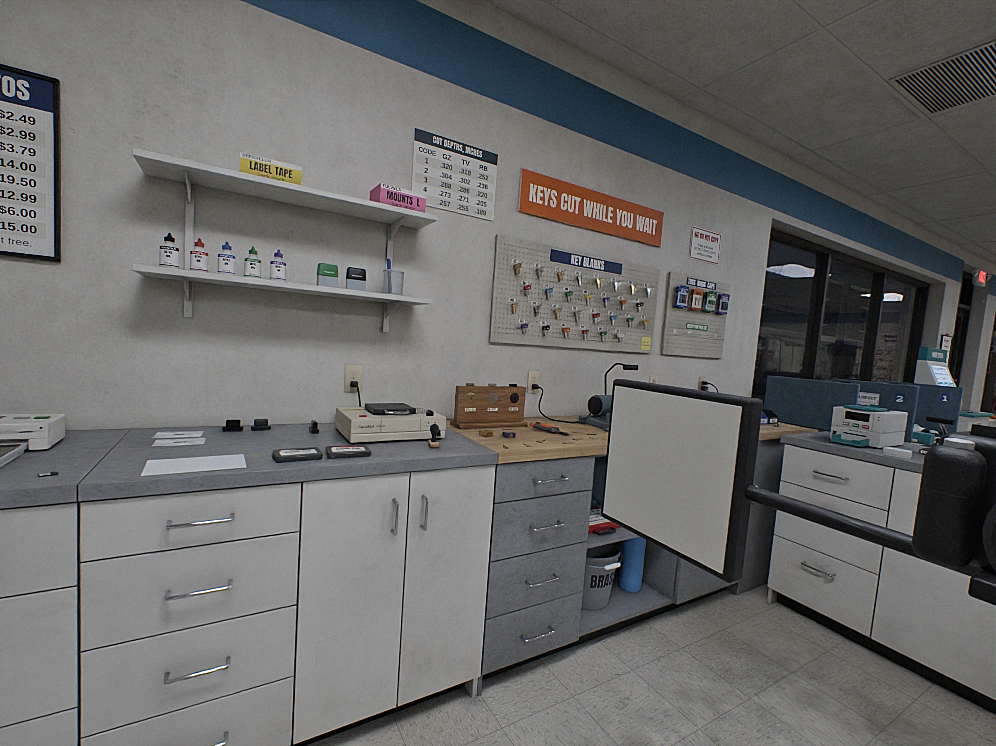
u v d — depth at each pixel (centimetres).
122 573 103.5
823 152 313.8
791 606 233.4
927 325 521.5
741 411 51.7
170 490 105.8
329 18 166.4
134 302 146.4
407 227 189.4
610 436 69.2
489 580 156.4
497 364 218.9
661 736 150.3
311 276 172.5
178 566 109.0
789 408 315.3
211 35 149.3
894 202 397.6
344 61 170.5
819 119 271.9
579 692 166.9
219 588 110.9
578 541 176.2
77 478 101.0
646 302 264.2
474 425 190.4
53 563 97.2
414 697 146.1
